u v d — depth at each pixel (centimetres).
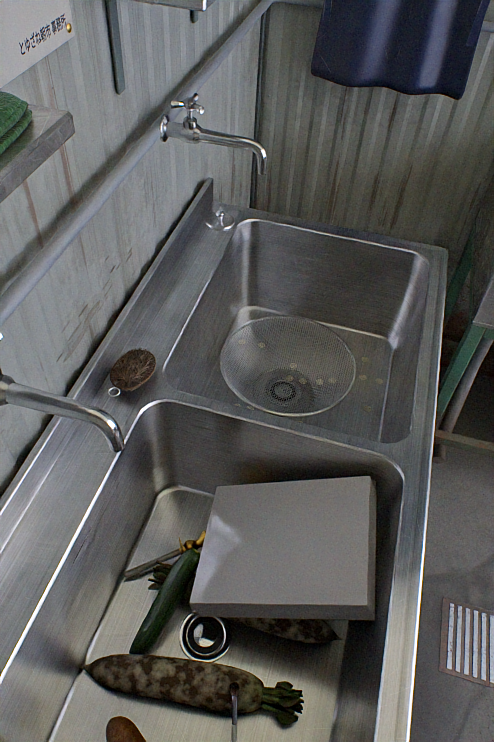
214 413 97.0
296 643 97.6
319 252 136.3
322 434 94.5
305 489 97.3
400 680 70.5
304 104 165.2
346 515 90.9
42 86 67.0
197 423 100.3
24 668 73.8
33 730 80.6
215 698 86.5
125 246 101.5
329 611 83.5
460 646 153.4
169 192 116.3
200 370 127.3
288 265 141.2
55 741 86.7
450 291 188.7
